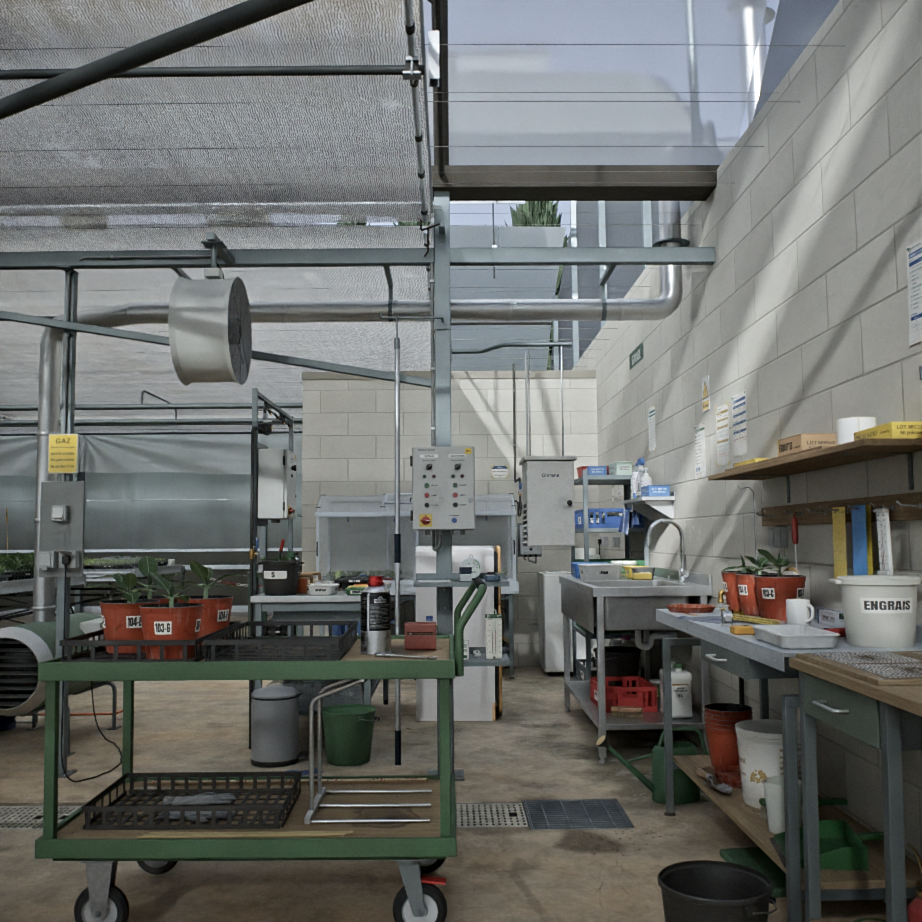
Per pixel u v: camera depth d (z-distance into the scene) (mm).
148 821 2763
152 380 9298
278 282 5802
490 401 8374
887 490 2817
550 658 7579
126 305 5012
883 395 2838
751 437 4095
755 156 3998
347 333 7282
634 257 4624
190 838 2580
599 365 8215
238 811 2867
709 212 4716
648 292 6178
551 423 8363
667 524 5694
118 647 2880
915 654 2244
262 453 5220
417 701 5780
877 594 2481
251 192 4284
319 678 2605
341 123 3551
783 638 2474
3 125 3559
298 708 4774
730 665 2846
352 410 8355
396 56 3035
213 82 3247
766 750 3034
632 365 6721
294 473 5457
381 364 8542
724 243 4466
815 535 3381
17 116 3482
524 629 8214
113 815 2830
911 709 1691
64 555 4483
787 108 3611
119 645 2657
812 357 3395
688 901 2239
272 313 4995
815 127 3337
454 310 5004
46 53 3035
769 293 3846
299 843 2569
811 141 3376
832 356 3217
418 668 2610
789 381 3629
